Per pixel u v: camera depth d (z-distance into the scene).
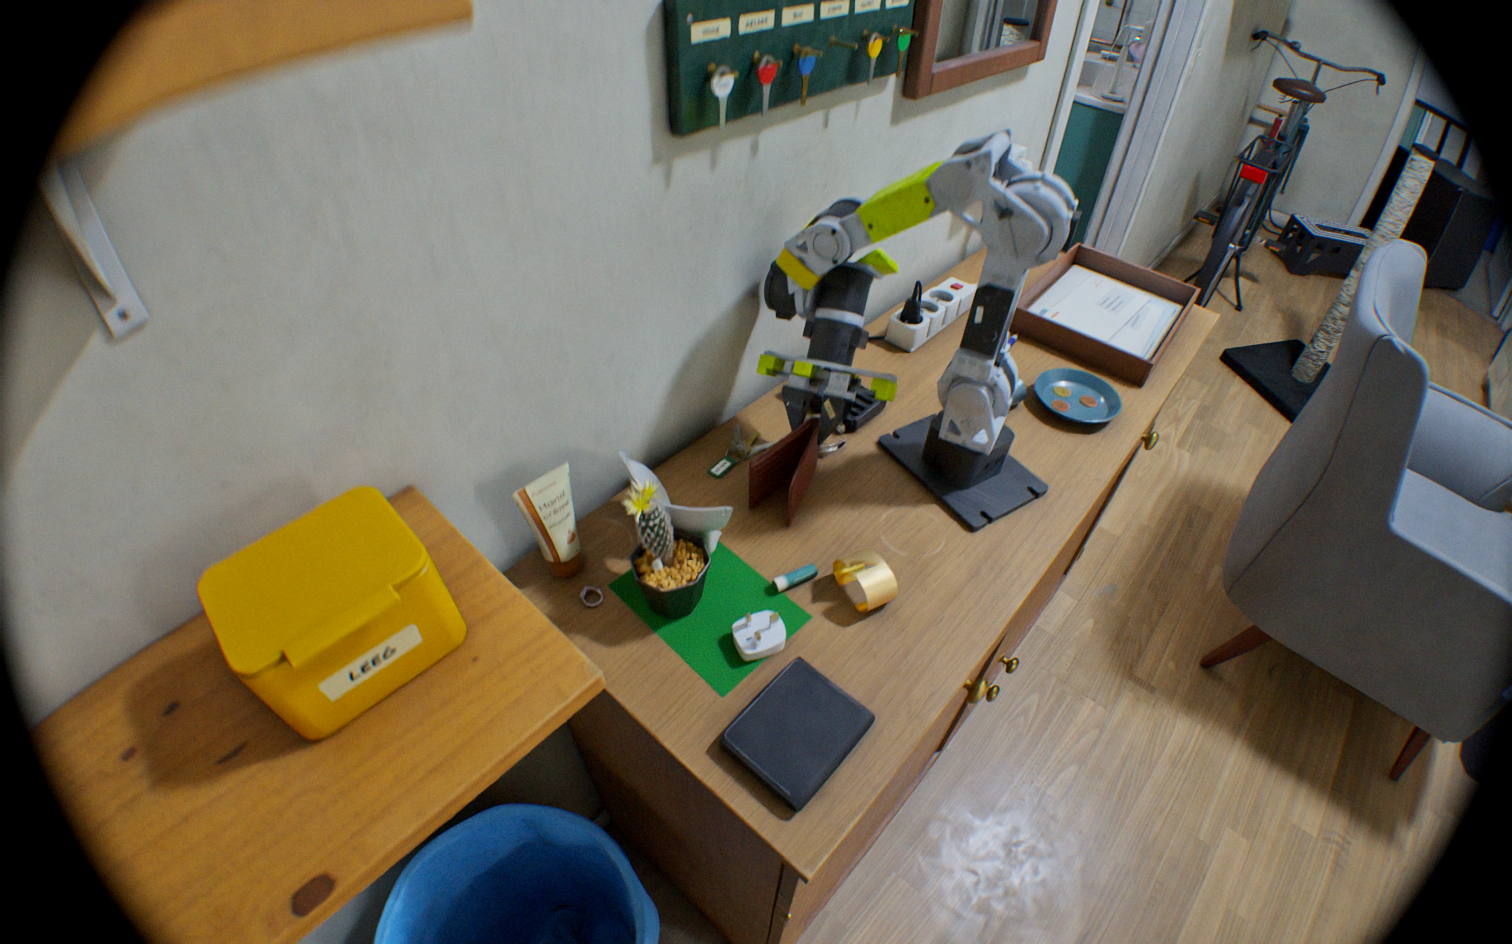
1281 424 2.295
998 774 1.413
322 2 0.142
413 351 0.531
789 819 0.549
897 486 0.827
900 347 1.038
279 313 0.435
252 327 0.425
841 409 0.760
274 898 0.349
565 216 0.577
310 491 0.518
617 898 1.059
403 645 0.430
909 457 0.851
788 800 0.545
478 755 0.422
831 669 0.649
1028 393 0.968
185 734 0.414
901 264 1.102
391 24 0.157
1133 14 3.547
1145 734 1.476
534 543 0.759
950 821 1.342
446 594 0.447
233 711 0.430
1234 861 1.267
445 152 0.469
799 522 0.781
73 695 0.423
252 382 0.443
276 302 0.430
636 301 0.693
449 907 0.894
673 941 1.174
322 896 0.353
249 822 0.378
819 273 0.731
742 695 0.627
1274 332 2.748
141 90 0.122
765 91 0.635
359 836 0.380
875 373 0.751
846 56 0.717
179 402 0.409
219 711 0.429
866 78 0.763
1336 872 1.229
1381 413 1.053
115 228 0.333
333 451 0.518
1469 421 1.388
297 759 0.410
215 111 0.346
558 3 0.472
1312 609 1.303
